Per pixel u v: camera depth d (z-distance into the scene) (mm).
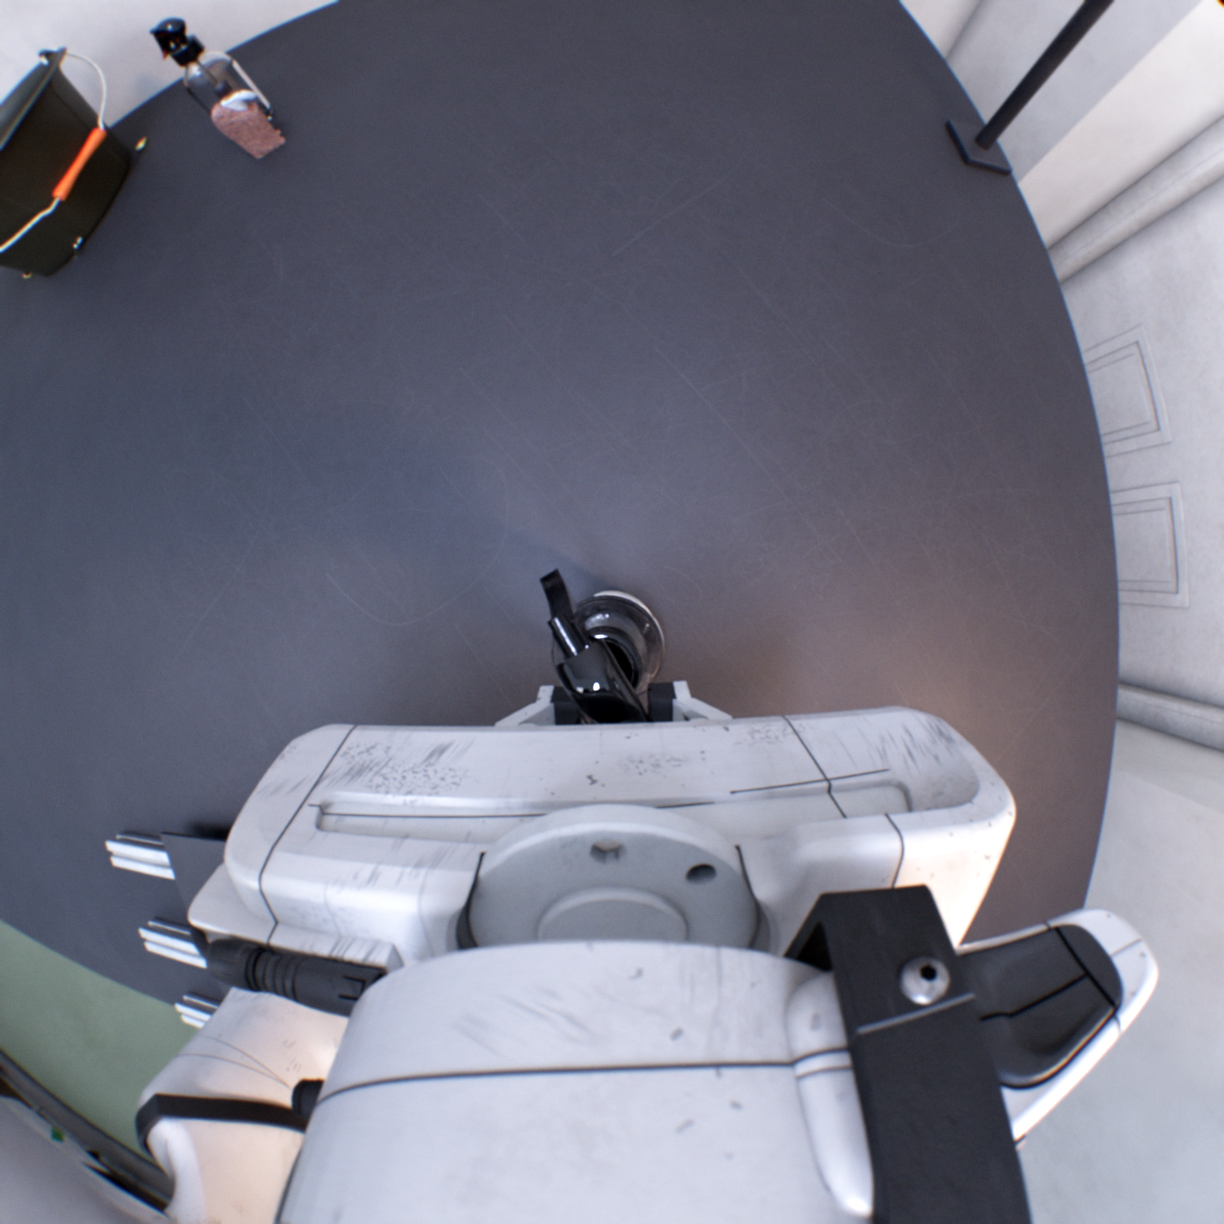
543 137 358
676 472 374
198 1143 149
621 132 355
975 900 95
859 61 333
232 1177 143
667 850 97
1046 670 369
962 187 341
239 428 386
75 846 430
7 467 404
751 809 121
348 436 383
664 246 363
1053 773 374
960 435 361
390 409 380
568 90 353
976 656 372
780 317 363
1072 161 418
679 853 97
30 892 449
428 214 368
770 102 345
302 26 350
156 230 377
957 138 328
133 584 401
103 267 382
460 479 381
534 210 364
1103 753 370
